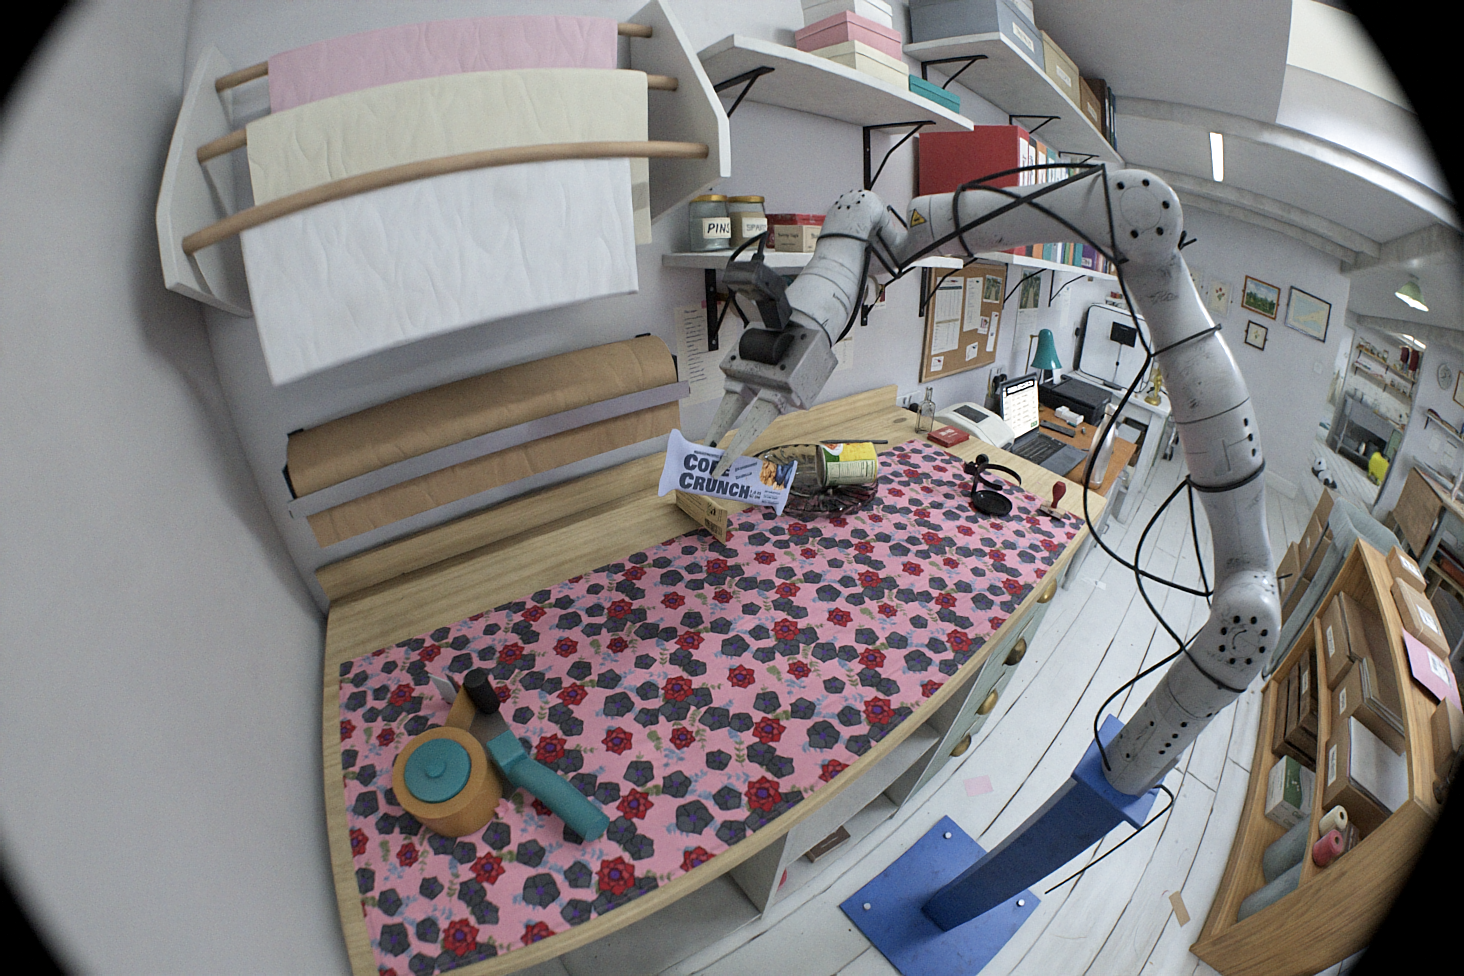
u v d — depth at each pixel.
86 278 0.144
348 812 0.351
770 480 0.492
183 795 0.171
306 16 0.283
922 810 1.090
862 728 0.465
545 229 0.482
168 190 0.199
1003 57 0.706
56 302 0.108
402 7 0.362
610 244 0.532
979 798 1.082
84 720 0.099
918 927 0.785
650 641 0.597
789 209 0.885
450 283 0.450
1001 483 0.891
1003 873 0.583
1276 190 1.007
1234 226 1.969
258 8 0.224
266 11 0.236
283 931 0.185
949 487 0.888
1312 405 1.767
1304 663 0.750
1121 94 1.069
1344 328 2.996
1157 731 0.346
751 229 0.759
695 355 0.916
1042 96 0.874
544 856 0.349
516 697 0.517
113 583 0.178
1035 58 0.719
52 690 0.078
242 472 0.496
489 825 0.371
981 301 1.395
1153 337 0.327
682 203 0.636
